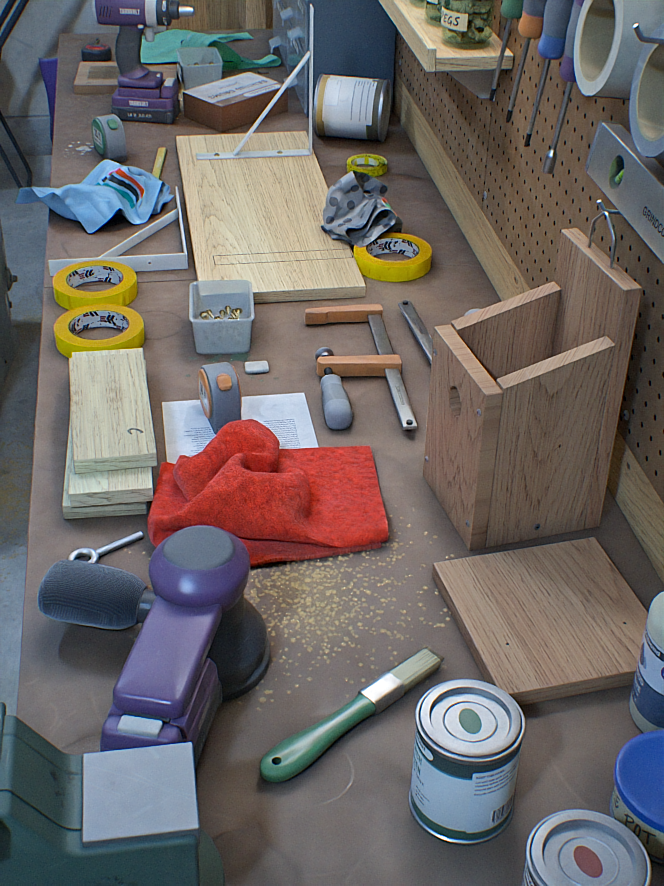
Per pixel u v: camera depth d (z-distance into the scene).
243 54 2.692
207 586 1.079
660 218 1.149
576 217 1.442
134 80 2.307
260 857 0.999
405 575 1.287
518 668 1.153
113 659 1.179
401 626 1.223
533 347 1.351
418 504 1.387
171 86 2.320
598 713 1.134
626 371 1.248
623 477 1.367
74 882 0.879
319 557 1.306
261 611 1.237
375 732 1.110
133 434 1.389
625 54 1.115
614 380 1.249
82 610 1.165
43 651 1.186
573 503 1.328
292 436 1.491
